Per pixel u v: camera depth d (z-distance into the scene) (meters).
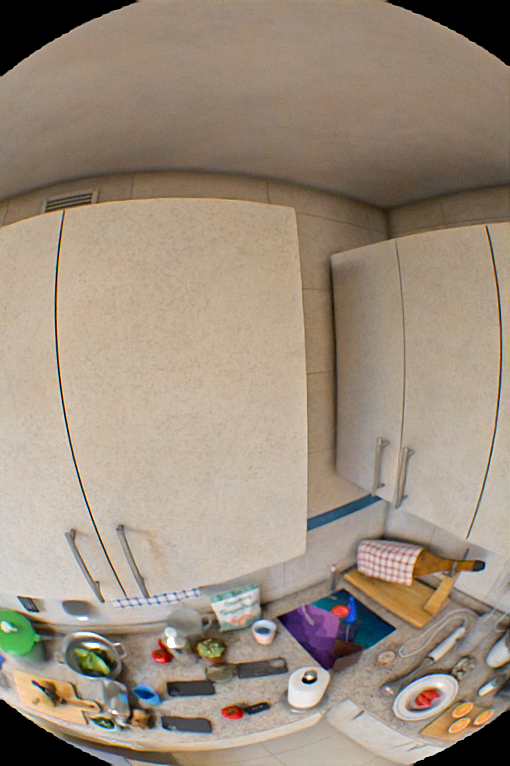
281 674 0.632
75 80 0.152
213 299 0.464
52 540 0.387
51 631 0.617
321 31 0.130
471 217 0.677
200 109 0.392
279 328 0.518
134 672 0.565
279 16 0.093
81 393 0.397
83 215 0.350
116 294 0.400
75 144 0.382
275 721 0.396
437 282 0.578
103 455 0.422
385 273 0.717
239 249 0.468
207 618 0.906
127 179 0.627
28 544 0.363
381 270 0.727
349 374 0.912
